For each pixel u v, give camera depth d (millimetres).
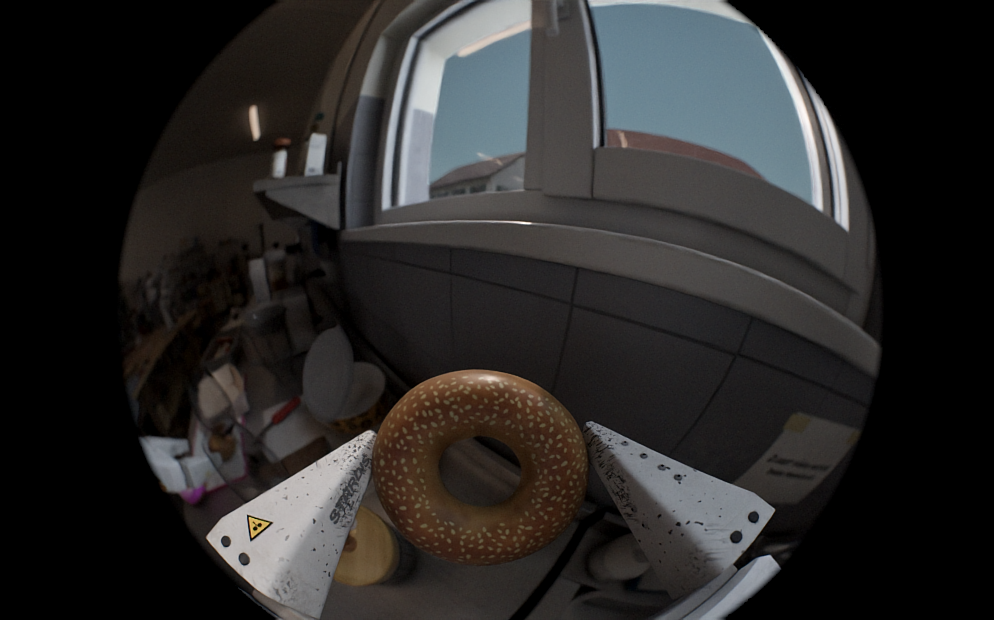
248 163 1766
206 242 1476
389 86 370
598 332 169
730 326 98
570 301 177
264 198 324
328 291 913
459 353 293
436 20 200
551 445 73
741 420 92
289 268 2118
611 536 177
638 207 183
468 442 309
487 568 139
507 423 78
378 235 320
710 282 91
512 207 275
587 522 240
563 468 69
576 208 226
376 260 391
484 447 302
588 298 167
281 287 635
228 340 399
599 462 73
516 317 217
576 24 92
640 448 63
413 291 325
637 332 148
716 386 110
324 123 652
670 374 136
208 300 1068
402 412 78
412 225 252
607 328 163
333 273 641
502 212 287
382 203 491
